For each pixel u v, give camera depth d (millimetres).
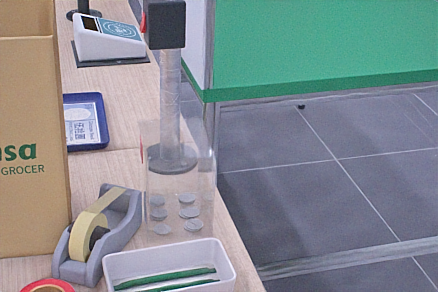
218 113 1582
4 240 884
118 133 1188
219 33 1818
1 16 876
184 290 807
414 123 3104
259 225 2409
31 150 827
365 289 2153
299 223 2429
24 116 803
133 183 1060
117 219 943
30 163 836
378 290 2151
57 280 824
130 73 1396
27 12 880
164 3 963
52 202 869
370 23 1932
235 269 900
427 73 1684
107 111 1254
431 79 1697
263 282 2159
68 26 1598
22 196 856
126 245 932
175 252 881
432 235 2404
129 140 1170
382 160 2819
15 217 869
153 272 872
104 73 1391
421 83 1707
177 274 871
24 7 876
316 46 1771
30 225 880
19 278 867
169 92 1043
